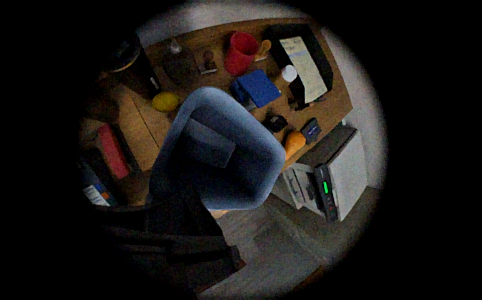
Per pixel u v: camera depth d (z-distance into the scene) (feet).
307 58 1.393
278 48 1.113
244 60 0.888
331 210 1.749
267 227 4.864
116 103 0.842
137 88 0.684
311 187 1.970
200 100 0.330
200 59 1.030
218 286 4.352
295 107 1.372
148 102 0.927
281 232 4.356
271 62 1.253
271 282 5.293
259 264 4.911
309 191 1.988
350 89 1.732
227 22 0.920
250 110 1.201
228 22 0.925
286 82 0.996
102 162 0.798
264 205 4.738
